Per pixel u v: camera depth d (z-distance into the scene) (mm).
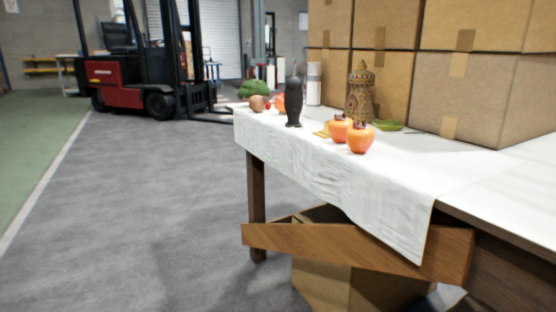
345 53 1323
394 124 1118
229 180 2764
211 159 3259
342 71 1357
